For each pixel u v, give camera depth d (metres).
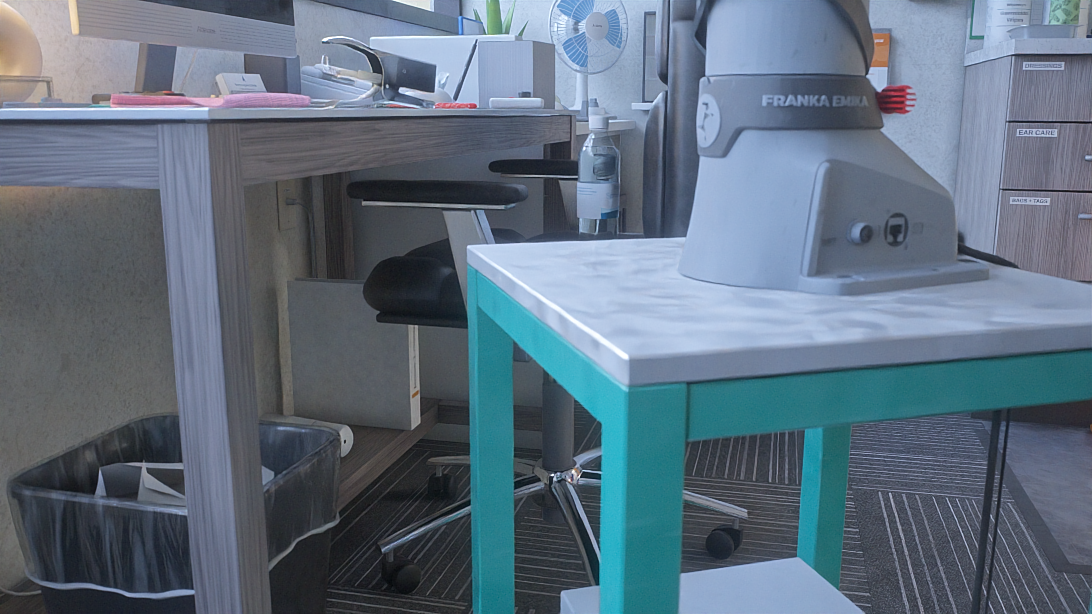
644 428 0.470
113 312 1.478
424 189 1.239
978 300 0.598
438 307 1.370
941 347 0.510
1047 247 2.163
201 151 0.703
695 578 0.881
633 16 2.861
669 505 0.483
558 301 0.590
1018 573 1.560
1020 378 0.532
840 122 0.623
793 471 2.007
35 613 1.205
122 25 1.220
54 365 1.360
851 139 0.631
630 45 2.881
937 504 1.837
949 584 1.524
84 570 0.900
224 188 0.724
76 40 1.367
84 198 1.402
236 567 0.772
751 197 0.636
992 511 1.804
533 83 1.795
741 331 0.511
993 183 2.239
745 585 0.868
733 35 0.631
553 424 1.574
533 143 1.619
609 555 0.500
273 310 1.953
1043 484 1.927
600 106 2.940
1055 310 0.568
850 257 0.639
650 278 0.672
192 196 0.712
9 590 1.292
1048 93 2.098
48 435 1.355
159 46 1.414
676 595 0.495
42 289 1.330
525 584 1.525
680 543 0.490
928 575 1.554
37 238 1.316
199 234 0.717
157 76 1.428
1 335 1.262
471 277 0.820
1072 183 2.124
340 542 1.670
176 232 0.722
